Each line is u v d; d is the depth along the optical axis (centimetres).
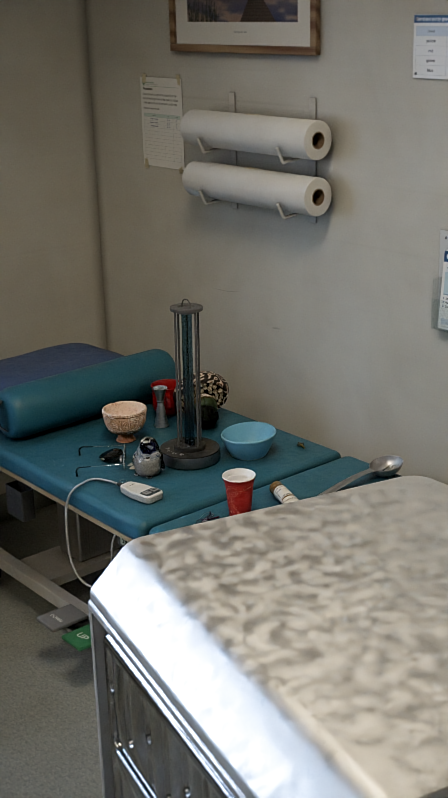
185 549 176.1
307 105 320.9
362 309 323.0
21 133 386.0
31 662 328.7
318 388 344.8
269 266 348.9
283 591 163.0
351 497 192.3
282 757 132.9
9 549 396.2
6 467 324.4
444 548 174.0
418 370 312.2
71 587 369.6
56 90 390.5
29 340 407.2
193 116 342.1
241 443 308.1
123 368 347.4
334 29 306.7
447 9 277.6
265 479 300.9
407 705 136.4
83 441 329.0
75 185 404.1
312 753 130.2
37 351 379.5
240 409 376.2
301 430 355.3
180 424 313.8
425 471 319.0
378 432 329.6
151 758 168.1
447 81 282.6
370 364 325.7
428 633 151.4
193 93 357.2
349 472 302.7
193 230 373.2
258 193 325.8
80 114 398.6
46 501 428.0
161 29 361.8
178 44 354.1
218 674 148.3
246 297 360.6
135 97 380.3
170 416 346.3
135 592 170.8
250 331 363.0
